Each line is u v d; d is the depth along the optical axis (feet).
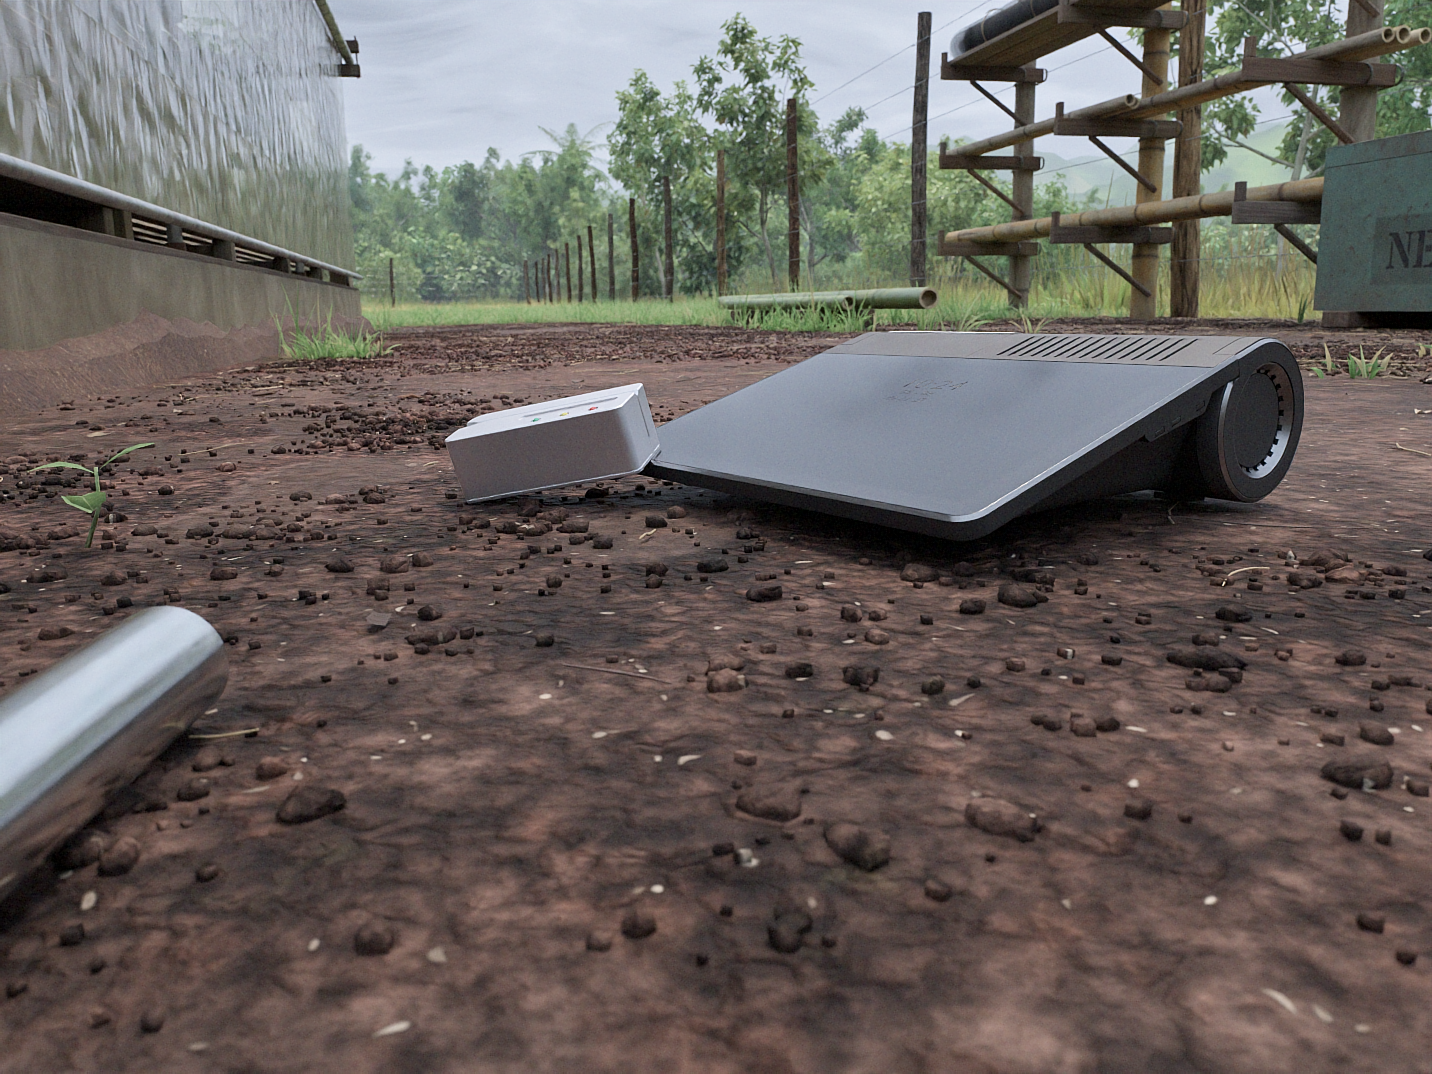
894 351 1.730
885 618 0.965
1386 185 8.225
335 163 16.095
